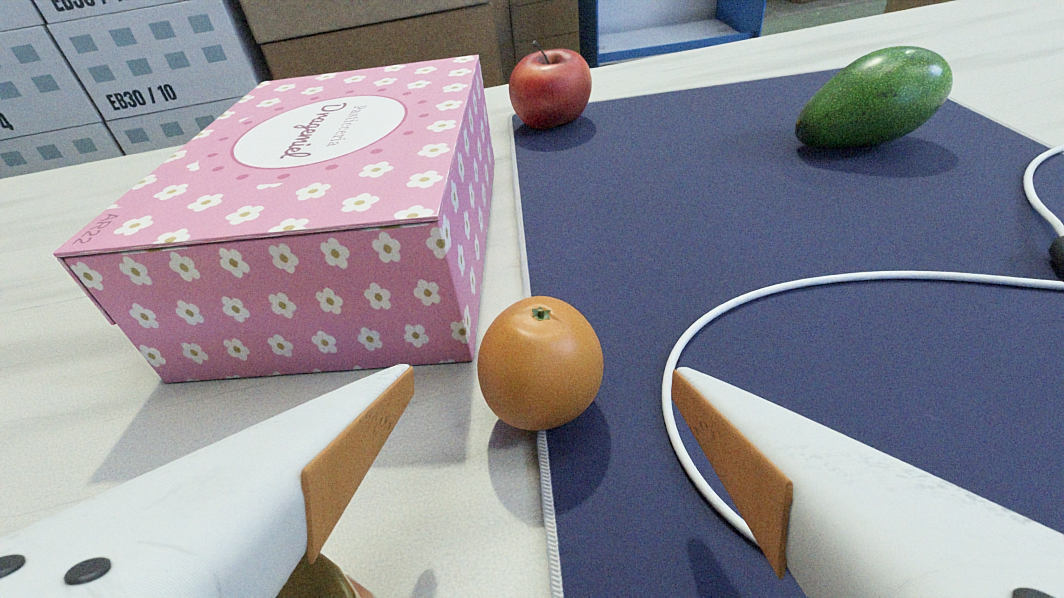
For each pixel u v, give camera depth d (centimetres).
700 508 17.7
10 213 45.6
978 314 22.8
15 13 119.5
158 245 20.8
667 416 20.2
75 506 7.8
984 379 20.2
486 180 35.1
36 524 7.3
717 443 12.1
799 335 23.1
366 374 25.0
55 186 49.3
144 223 22.2
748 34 145.3
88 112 133.9
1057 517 16.1
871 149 35.1
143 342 24.3
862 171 33.1
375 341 23.9
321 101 32.5
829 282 25.3
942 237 27.1
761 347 22.8
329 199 21.8
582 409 19.1
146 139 140.7
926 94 31.3
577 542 17.3
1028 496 16.7
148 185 25.4
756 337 23.3
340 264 21.2
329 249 20.7
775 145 37.2
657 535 17.2
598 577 16.4
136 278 21.9
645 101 46.7
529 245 31.2
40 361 28.9
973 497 8.0
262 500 8.3
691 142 39.2
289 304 22.6
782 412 11.9
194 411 24.5
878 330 22.8
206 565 6.8
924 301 23.8
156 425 24.1
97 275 21.8
